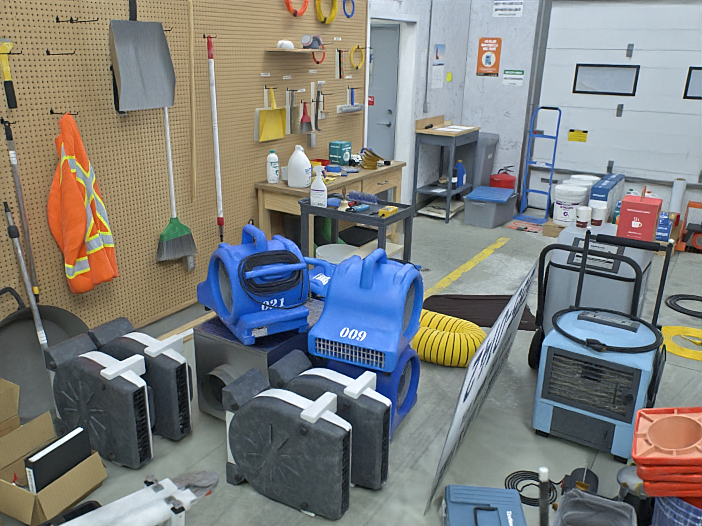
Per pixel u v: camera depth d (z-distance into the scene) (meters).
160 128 3.738
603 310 3.215
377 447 2.583
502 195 6.688
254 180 4.566
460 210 7.207
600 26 6.610
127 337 3.163
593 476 2.656
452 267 5.472
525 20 7.039
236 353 2.950
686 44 6.255
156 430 3.005
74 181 3.091
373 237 5.431
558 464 2.922
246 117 4.362
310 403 2.521
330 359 3.109
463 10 7.169
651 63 6.457
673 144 6.554
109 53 3.351
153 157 3.737
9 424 2.655
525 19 7.036
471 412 2.944
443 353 3.690
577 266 3.430
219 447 2.982
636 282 3.197
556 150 7.193
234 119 4.263
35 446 2.670
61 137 3.110
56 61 3.110
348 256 3.896
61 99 3.170
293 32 4.618
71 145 3.093
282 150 4.779
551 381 2.980
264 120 4.404
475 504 2.445
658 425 2.301
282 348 2.940
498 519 2.373
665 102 6.487
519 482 2.795
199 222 4.169
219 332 3.025
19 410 3.129
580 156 7.073
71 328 3.351
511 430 3.169
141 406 2.734
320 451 2.413
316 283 3.514
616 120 6.775
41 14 3.004
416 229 6.573
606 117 6.819
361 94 5.593
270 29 4.397
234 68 4.169
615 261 3.342
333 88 5.200
